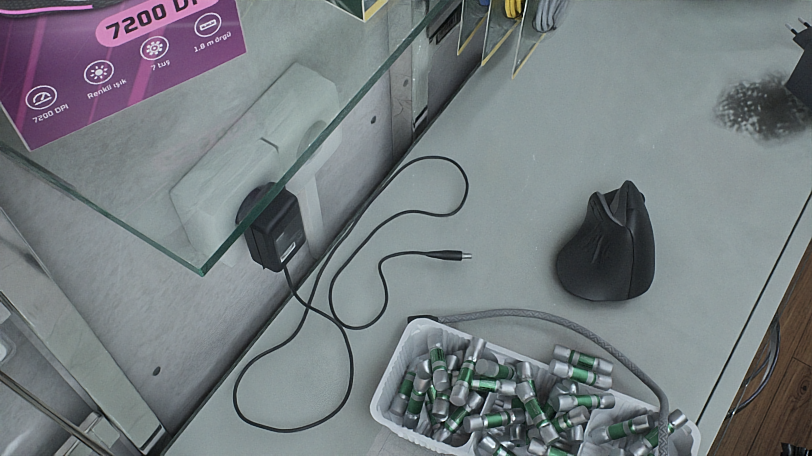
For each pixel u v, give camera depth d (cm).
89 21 33.7
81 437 45.1
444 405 71.8
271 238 64.5
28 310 51.2
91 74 35.7
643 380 76.0
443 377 71.5
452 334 75.8
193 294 74.1
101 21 34.0
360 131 88.1
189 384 81.9
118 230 60.4
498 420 70.8
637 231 78.1
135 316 67.7
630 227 77.9
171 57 37.4
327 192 88.2
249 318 86.5
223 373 87.4
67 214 54.8
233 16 37.7
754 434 176.1
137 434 70.9
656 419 72.4
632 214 78.3
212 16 37.0
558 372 70.8
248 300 84.3
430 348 74.4
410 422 74.0
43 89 34.9
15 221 51.1
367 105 86.5
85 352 58.5
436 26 87.5
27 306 50.9
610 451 73.9
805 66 91.0
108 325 65.0
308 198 82.3
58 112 36.2
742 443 175.2
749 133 93.5
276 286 88.5
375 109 88.7
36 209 52.1
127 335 68.0
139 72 37.0
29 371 59.3
